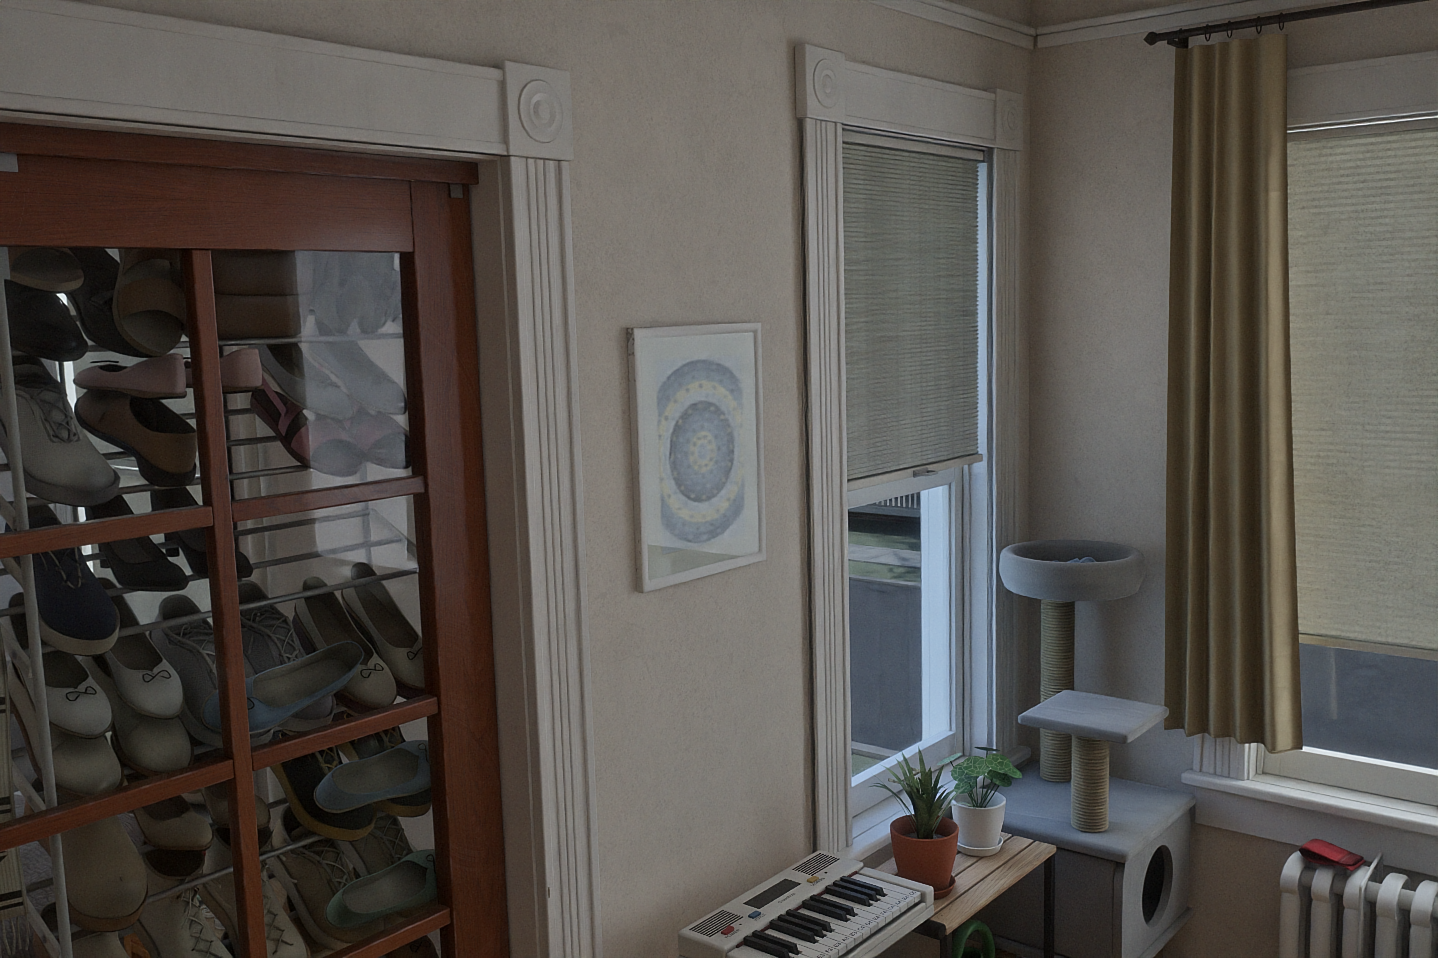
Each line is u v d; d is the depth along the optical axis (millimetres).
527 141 1917
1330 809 2893
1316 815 2945
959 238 2980
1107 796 2880
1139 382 3097
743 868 2488
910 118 2735
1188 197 2914
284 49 1615
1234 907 3109
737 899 2290
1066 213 3158
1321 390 2855
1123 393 3125
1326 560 2891
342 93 1683
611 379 2124
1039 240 3211
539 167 1948
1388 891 2733
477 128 1855
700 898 2392
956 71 2902
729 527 2370
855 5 2585
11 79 1375
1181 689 3077
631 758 2222
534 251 1952
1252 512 2909
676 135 2206
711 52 2261
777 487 2491
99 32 1441
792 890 2319
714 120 2279
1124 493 3154
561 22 1989
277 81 1611
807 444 2541
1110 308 3119
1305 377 2870
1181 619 3053
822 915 2245
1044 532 3299
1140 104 3014
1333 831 2926
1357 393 2806
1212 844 3124
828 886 2331
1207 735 3083
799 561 2563
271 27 1620
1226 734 2999
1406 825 2797
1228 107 2825
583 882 2128
